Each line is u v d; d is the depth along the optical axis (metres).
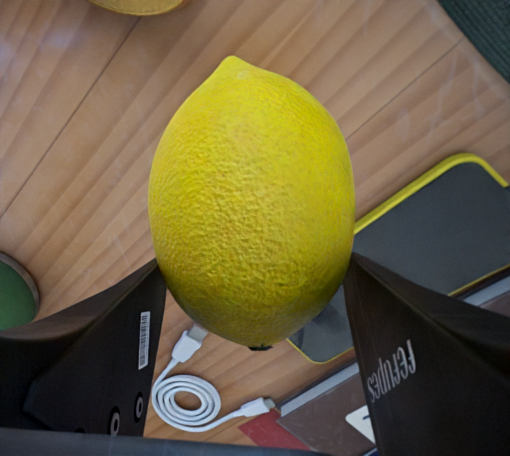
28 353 0.067
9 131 0.302
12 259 0.351
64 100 0.284
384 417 0.109
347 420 0.349
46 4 0.259
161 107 0.274
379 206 0.277
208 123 0.112
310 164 0.107
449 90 0.244
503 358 0.062
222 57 0.254
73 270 0.350
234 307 0.114
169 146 0.120
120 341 0.106
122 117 0.282
